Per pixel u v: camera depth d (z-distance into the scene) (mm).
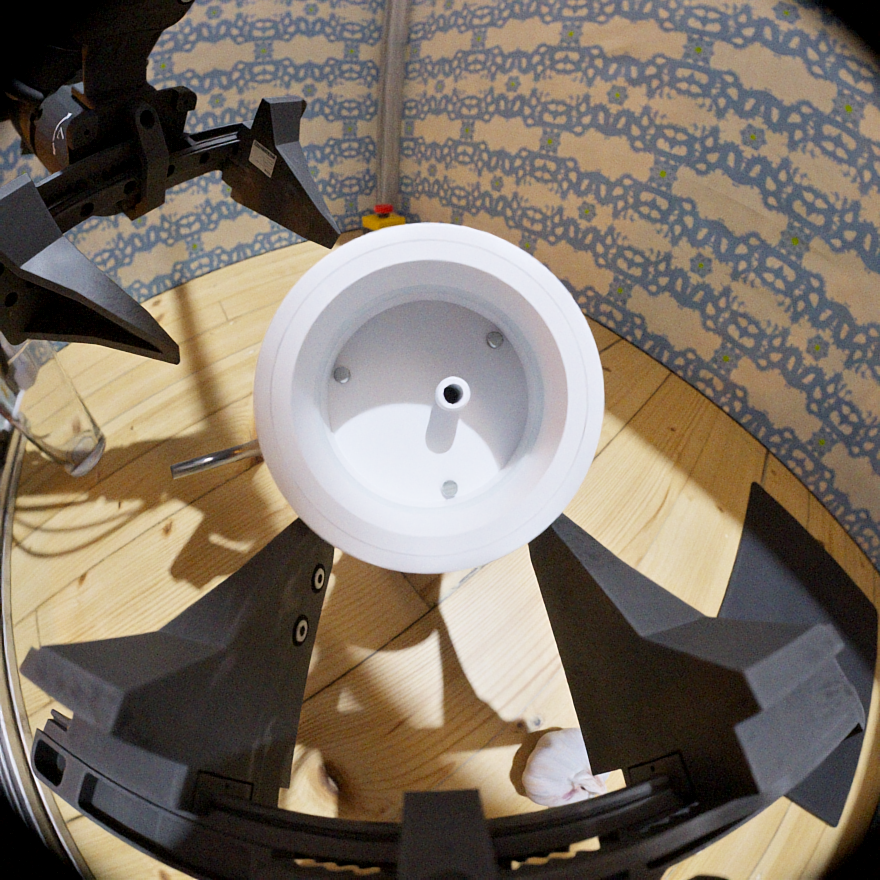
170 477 229
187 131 290
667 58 169
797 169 153
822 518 268
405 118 490
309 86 362
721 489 284
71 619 129
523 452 83
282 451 60
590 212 379
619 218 354
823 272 190
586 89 263
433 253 59
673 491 277
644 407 351
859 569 217
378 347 85
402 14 299
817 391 251
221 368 324
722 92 158
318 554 78
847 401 220
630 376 388
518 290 61
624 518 254
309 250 574
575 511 255
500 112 366
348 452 87
